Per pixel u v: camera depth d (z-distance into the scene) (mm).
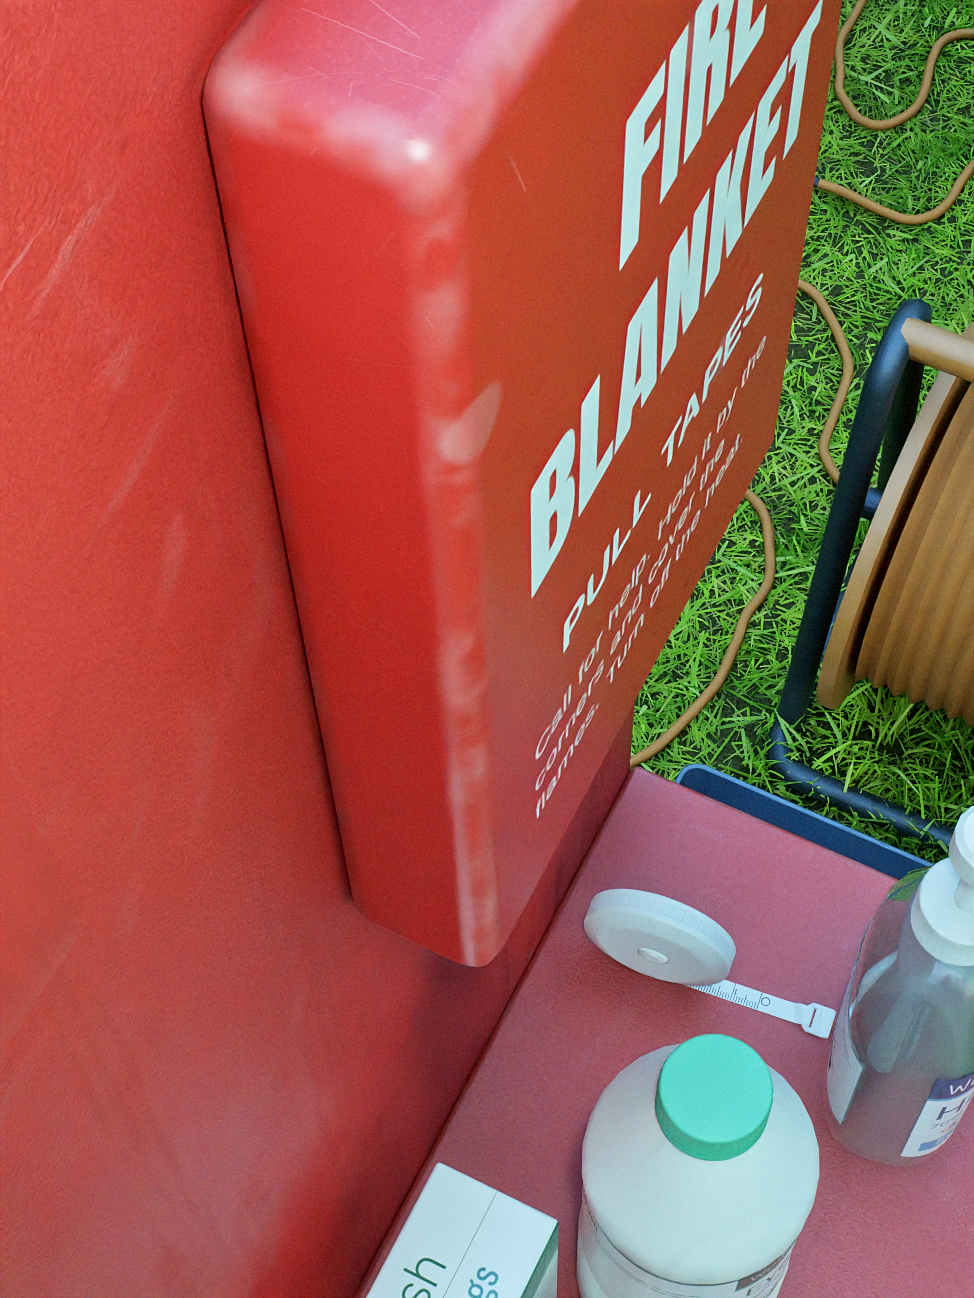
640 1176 603
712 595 1806
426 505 355
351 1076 619
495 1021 795
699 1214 599
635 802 838
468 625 389
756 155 443
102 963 400
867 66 2087
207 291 329
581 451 406
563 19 304
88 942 389
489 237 310
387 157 287
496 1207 643
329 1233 675
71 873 369
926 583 1495
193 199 312
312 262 312
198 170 310
